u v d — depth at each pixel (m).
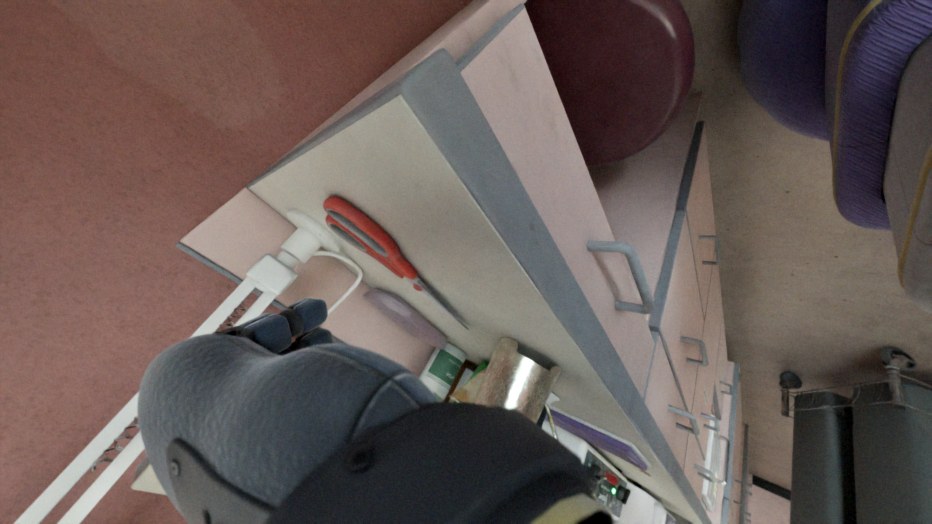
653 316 0.478
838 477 1.117
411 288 0.352
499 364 0.298
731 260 1.141
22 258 0.264
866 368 1.229
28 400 0.269
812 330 1.213
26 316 0.267
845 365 1.274
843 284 0.995
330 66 0.443
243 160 0.373
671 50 0.427
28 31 0.263
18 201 0.262
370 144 0.151
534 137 0.199
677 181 0.621
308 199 0.277
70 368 0.284
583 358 0.245
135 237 0.311
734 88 0.738
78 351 0.287
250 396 0.057
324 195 0.246
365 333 0.477
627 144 0.565
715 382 1.083
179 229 0.334
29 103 0.264
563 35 0.473
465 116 0.135
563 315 0.208
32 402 0.270
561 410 0.504
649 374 0.430
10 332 0.261
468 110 0.137
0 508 0.260
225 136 0.360
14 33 0.258
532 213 0.177
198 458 0.057
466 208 0.153
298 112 0.415
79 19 0.282
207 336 0.080
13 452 0.264
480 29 0.183
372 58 0.489
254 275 0.307
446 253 0.214
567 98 0.545
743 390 1.854
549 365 0.316
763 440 2.291
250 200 0.365
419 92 0.117
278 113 0.398
